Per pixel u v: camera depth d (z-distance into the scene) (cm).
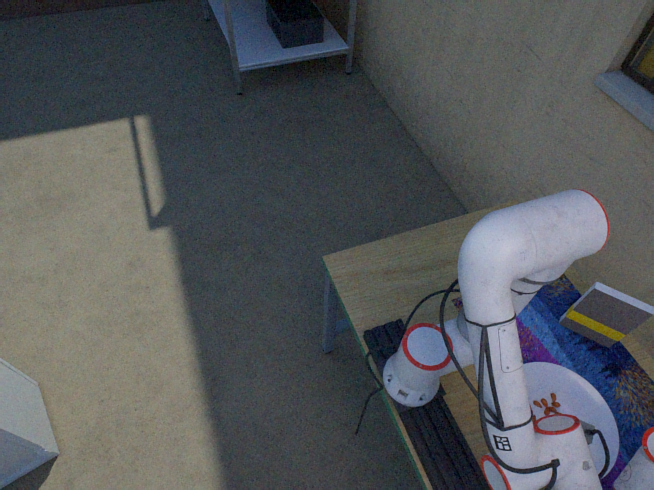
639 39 142.3
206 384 188.9
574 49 159.6
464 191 252.4
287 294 217.4
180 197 254.1
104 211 245.6
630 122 146.9
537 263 65.4
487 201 234.1
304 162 275.9
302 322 208.4
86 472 166.9
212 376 191.1
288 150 282.2
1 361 163.4
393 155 283.0
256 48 312.5
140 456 170.9
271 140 287.6
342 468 170.9
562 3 159.2
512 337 67.3
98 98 308.0
